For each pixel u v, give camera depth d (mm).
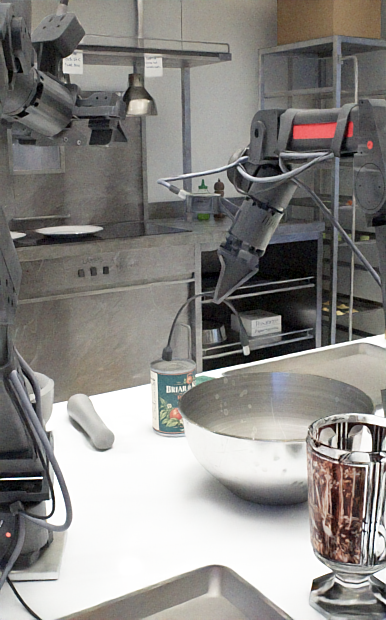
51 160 5669
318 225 3213
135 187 3359
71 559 748
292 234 3157
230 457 797
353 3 3209
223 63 3527
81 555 755
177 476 936
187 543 776
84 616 625
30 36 727
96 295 2743
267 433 986
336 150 810
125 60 2878
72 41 768
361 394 915
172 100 3413
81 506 860
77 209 3224
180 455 1000
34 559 726
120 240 2711
